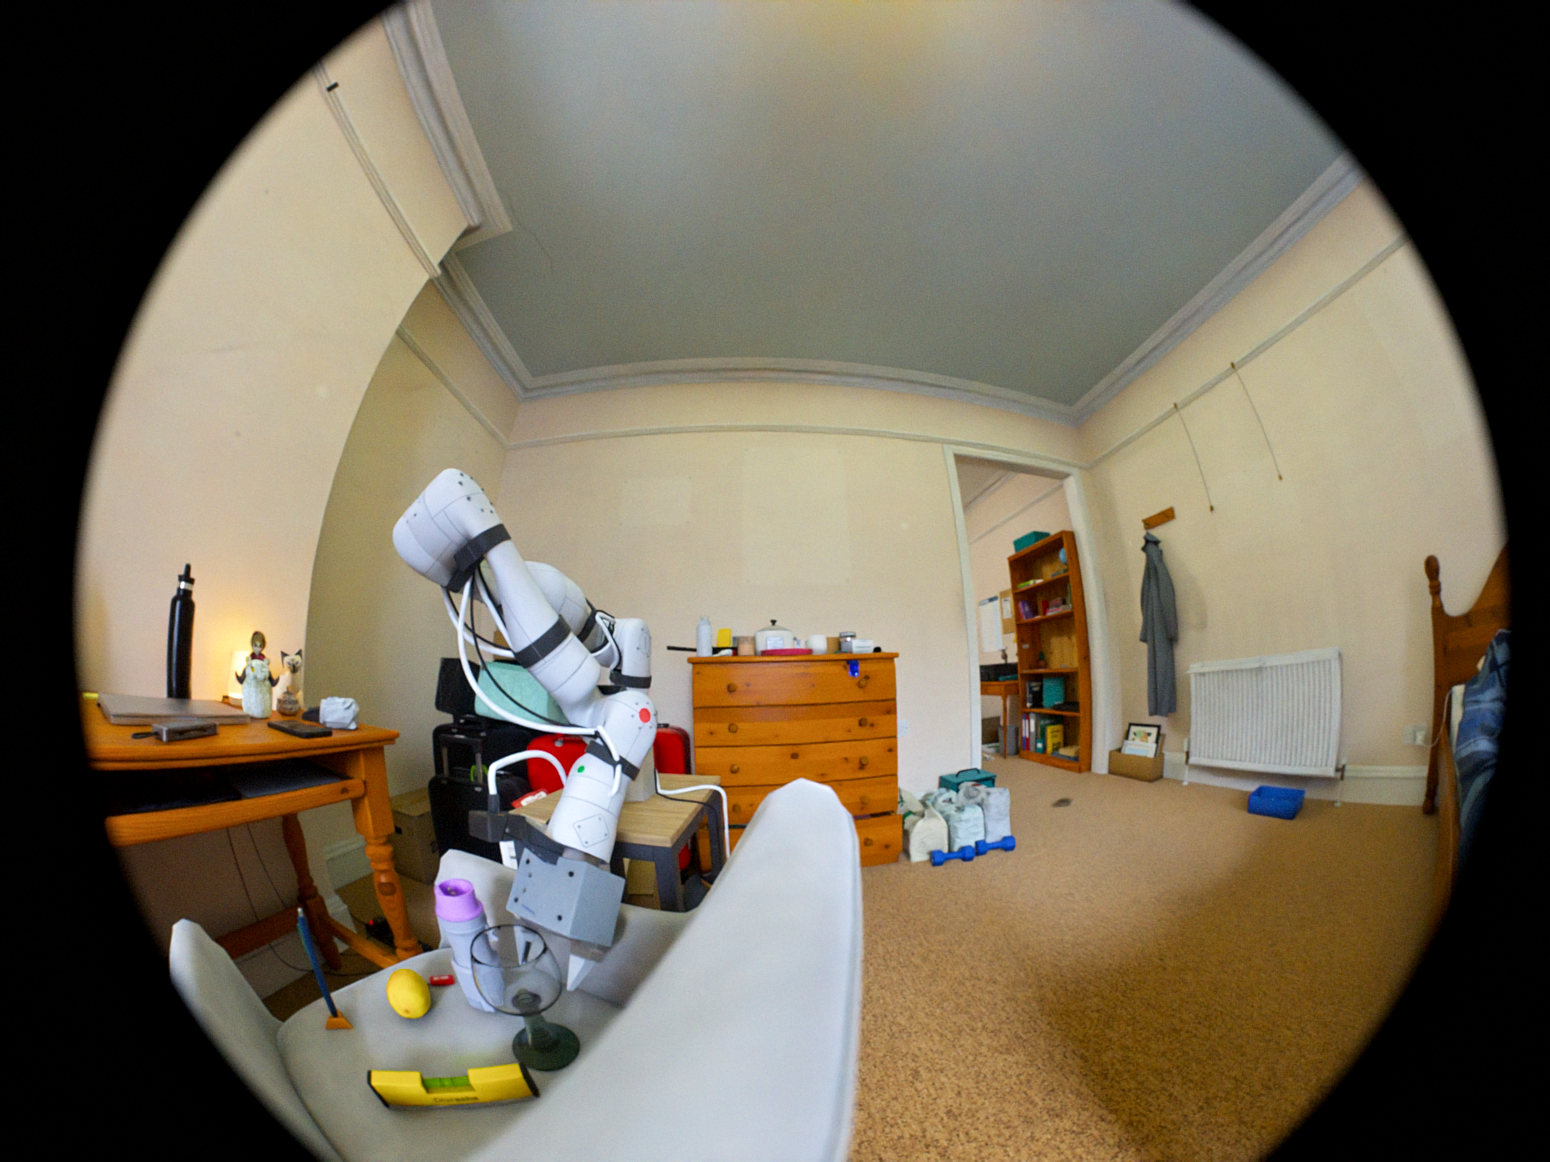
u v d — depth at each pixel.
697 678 1.576
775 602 2.167
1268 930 0.327
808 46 0.438
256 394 0.270
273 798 0.202
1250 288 0.727
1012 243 1.246
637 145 0.798
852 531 2.271
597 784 0.375
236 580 0.318
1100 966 0.603
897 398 2.459
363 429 0.929
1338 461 0.573
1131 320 1.475
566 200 0.967
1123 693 2.291
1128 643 2.268
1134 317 1.443
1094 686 2.392
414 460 1.300
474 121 0.402
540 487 2.134
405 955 0.364
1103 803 1.718
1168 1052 0.227
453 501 0.298
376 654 1.123
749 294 1.724
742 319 1.904
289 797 0.235
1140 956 0.564
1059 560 3.013
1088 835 1.409
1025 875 1.230
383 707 1.136
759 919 0.095
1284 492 0.960
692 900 1.119
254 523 0.364
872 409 2.422
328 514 0.822
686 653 2.080
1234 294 0.851
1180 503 1.734
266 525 0.407
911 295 1.705
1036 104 0.496
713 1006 0.058
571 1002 0.280
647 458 2.224
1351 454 0.481
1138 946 0.606
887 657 1.680
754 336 2.048
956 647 2.228
